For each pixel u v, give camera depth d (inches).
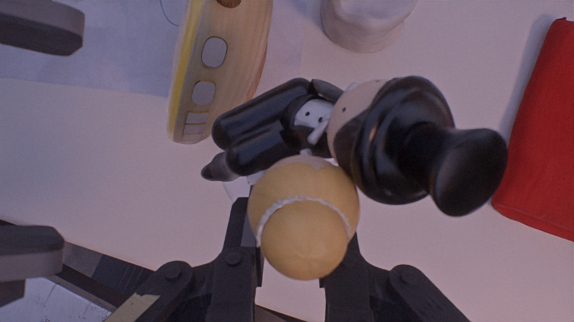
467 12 14.21
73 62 14.14
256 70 10.41
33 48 3.50
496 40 14.21
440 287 14.22
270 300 14.19
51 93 14.15
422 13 14.20
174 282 4.57
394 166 3.15
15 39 3.24
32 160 14.15
